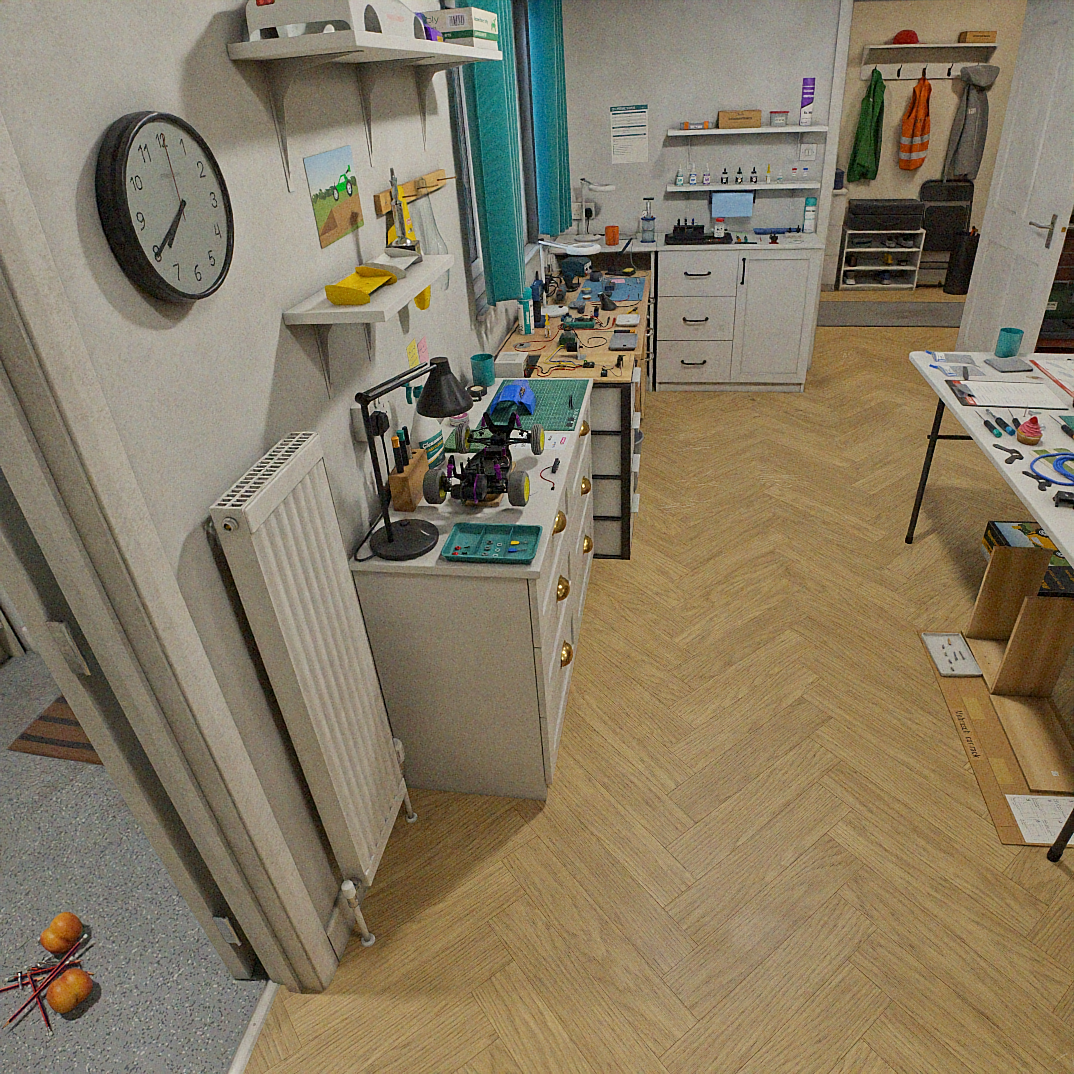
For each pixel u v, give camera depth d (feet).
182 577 3.493
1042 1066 4.384
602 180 13.758
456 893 5.726
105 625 3.248
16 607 3.307
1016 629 6.657
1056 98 10.430
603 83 12.864
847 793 6.300
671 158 13.367
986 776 6.313
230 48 3.609
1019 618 6.605
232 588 3.918
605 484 9.062
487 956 5.282
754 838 5.989
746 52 12.262
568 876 5.802
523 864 5.916
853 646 7.900
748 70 12.405
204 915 4.712
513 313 10.754
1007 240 12.076
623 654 8.020
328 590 4.464
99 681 3.719
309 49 3.564
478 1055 4.708
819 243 12.547
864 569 9.086
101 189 2.806
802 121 12.296
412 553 5.206
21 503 2.978
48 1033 4.885
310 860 4.899
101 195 2.812
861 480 11.017
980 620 7.648
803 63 12.214
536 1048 4.728
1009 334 8.240
